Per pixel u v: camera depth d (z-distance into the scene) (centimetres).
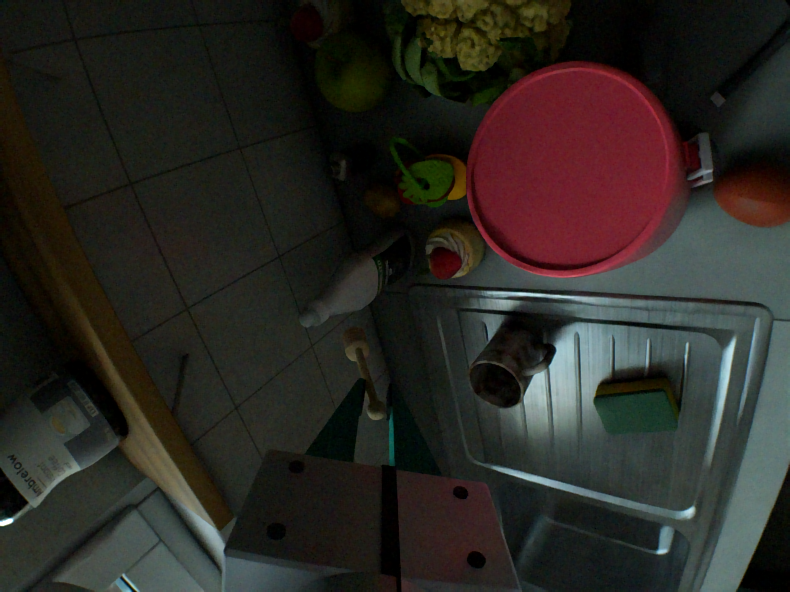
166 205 46.1
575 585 88.6
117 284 42.4
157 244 45.6
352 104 49.0
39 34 33.6
